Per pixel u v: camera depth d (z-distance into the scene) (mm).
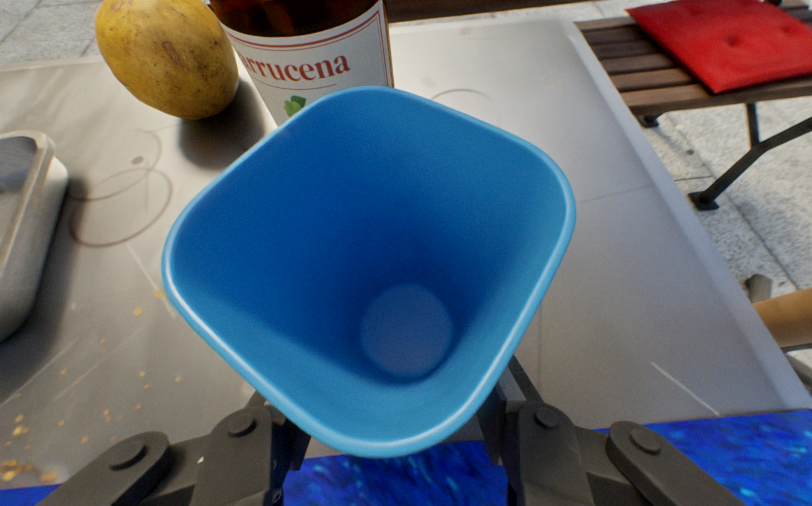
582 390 126
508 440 71
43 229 166
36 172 166
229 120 216
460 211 84
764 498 104
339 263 105
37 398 134
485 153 64
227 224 61
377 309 143
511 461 69
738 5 678
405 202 97
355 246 108
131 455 53
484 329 66
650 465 55
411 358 132
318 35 90
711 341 133
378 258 123
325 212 85
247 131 210
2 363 142
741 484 107
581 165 183
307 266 90
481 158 66
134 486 50
